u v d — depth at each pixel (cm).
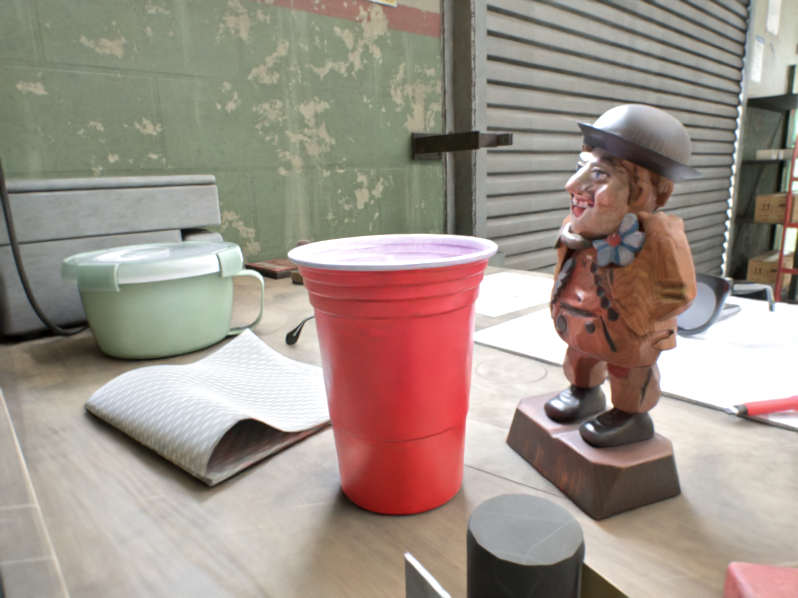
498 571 12.9
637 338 22.3
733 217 348.8
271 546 21.9
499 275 77.5
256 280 81.0
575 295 24.9
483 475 26.5
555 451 25.2
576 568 13.0
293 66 129.2
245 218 126.8
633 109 22.3
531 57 182.5
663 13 244.4
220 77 117.7
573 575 12.9
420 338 21.0
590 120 216.0
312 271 21.1
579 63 203.1
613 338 22.7
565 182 208.8
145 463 28.8
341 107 140.3
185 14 110.8
